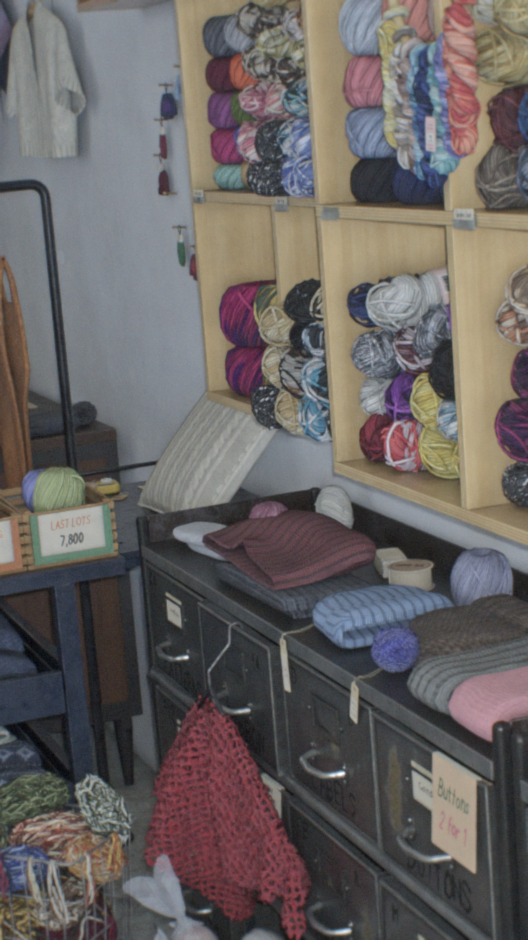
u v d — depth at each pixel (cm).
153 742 505.3
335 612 271.8
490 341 235.9
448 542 309.8
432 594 275.9
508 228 217.5
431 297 262.1
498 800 220.5
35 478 357.2
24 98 497.9
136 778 504.1
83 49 469.1
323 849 277.9
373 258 273.8
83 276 501.0
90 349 505.4
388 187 259.3
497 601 267.8
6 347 434.9
